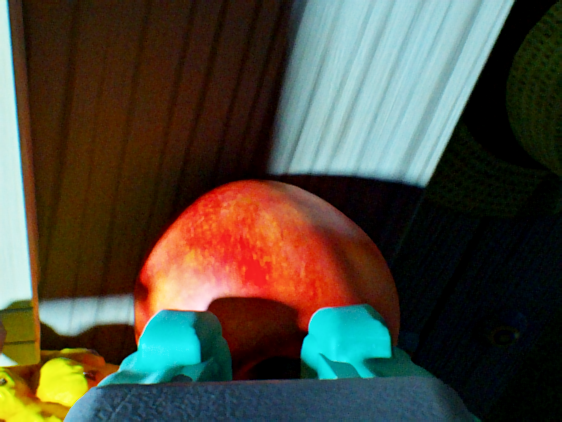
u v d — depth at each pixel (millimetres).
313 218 187
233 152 209
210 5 181
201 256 179
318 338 156
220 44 188
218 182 215
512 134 531
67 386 198
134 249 223
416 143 223
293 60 196
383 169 226
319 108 207
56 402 197
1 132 144
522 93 487
